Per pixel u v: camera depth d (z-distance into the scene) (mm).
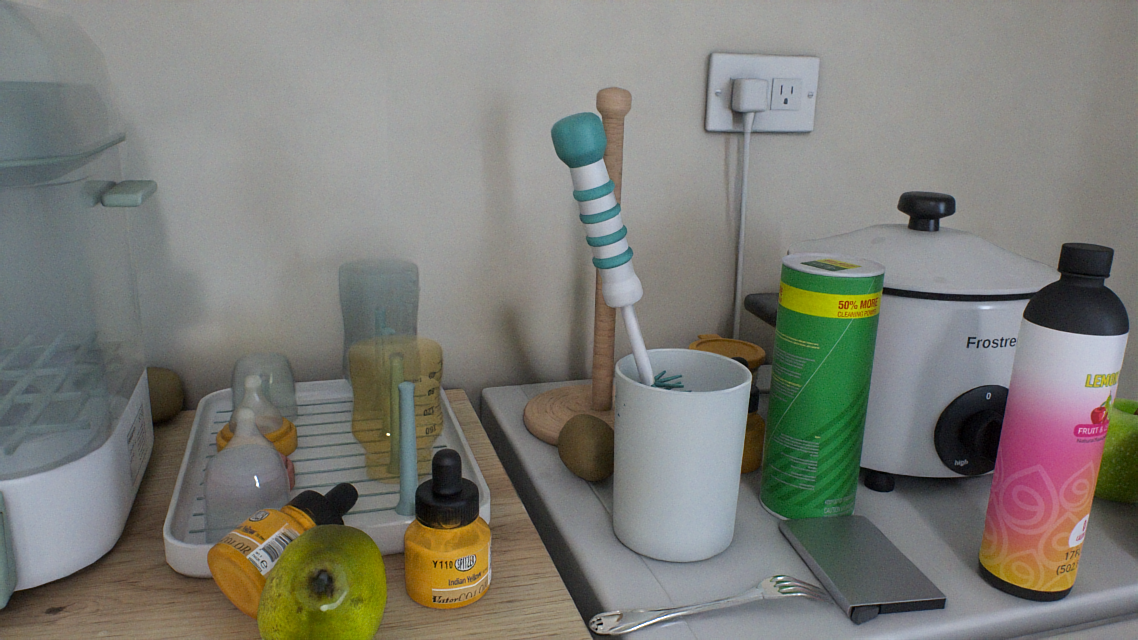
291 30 712
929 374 613
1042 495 493
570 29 781
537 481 645
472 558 484
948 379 613
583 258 844
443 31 748
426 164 774
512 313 837
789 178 889
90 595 490
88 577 507
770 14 835
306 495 495
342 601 400
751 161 870
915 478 667
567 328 859
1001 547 515
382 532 530
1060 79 958
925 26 889
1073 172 998
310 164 744
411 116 759
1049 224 1008
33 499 468
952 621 492
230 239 741
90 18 667
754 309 686
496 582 514
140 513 580
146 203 714
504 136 788
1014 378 502
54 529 479
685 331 900
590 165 481
